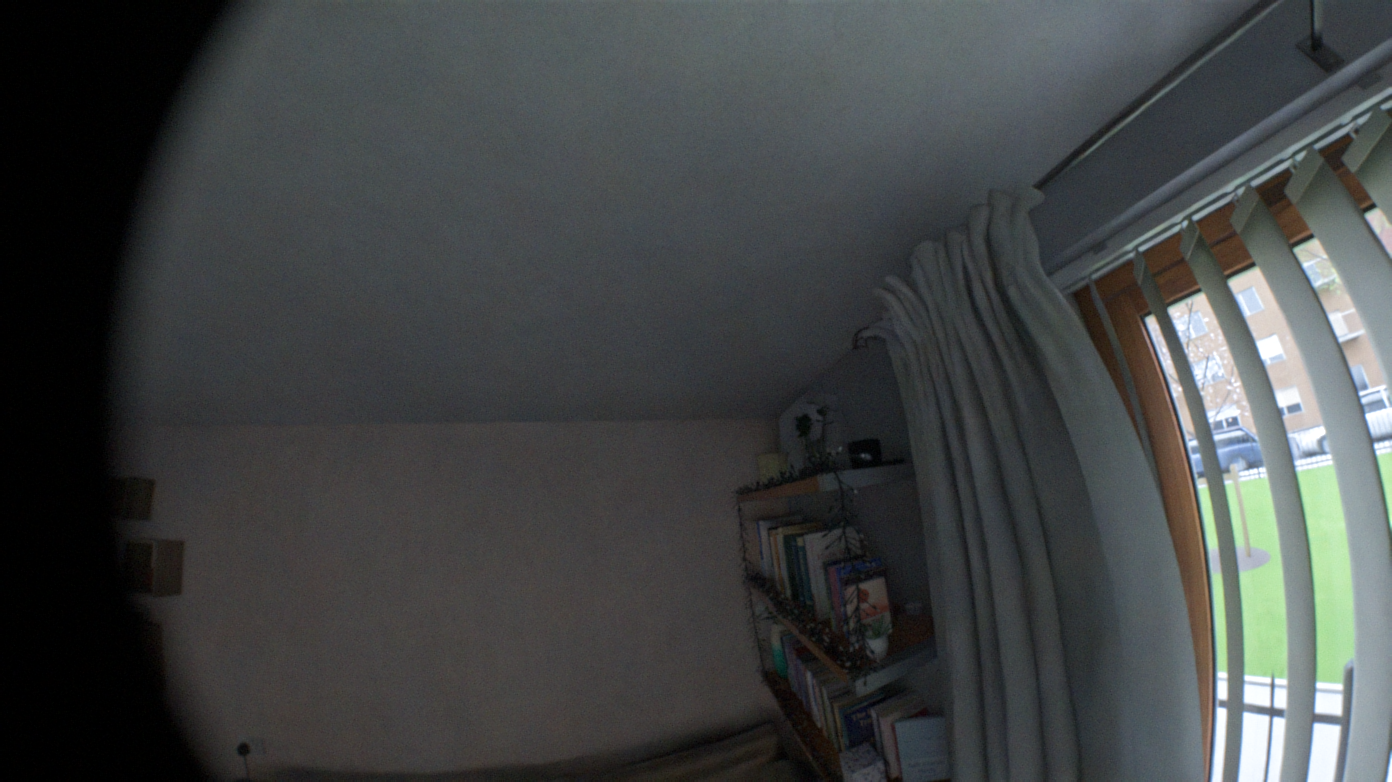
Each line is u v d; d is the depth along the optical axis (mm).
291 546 444
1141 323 454
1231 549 258
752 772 883
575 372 836
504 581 933
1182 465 394
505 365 695
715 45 222
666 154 330
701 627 1267
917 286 540
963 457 464
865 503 965
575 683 940
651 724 1018
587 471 1235
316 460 584
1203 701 298
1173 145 261
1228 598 268
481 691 737
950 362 468
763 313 753
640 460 1362
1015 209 361
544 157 274
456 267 362
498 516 993
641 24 183
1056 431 380
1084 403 299
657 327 718
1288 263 200
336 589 526
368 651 533
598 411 1195
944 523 479
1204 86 207
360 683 469
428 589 755
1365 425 141
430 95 148
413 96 139
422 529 805
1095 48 227
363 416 687
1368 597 129
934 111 327
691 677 1170
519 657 866
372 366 480
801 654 1031
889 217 512
